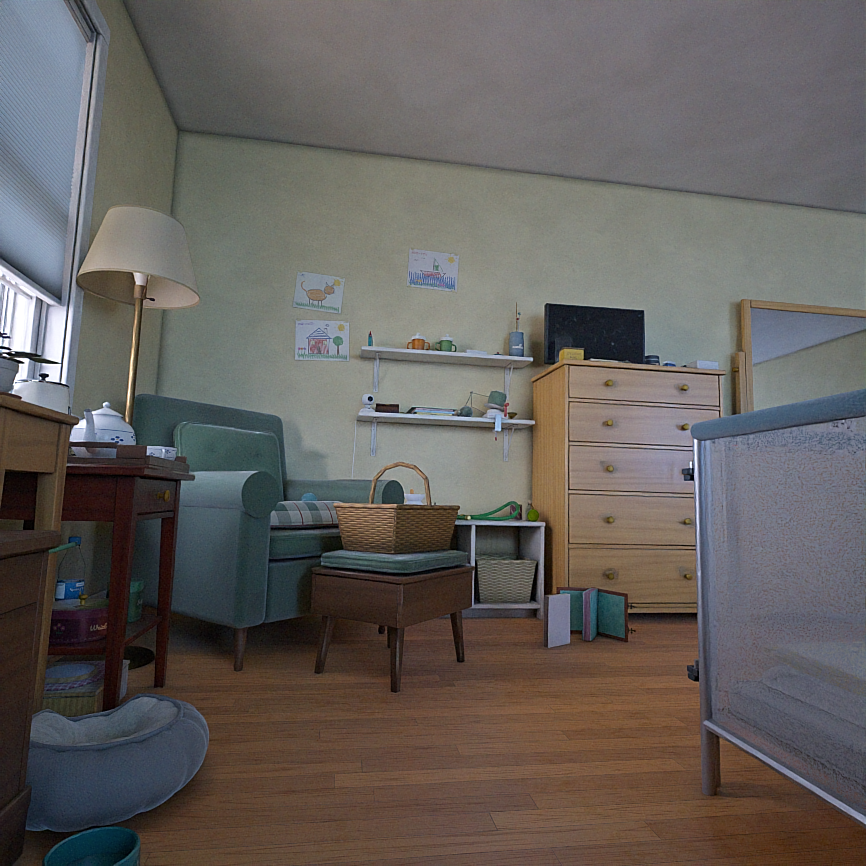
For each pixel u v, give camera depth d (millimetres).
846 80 2581
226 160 3098
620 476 2738
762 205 3616
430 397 3138
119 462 1323
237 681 1702
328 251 3134
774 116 2831
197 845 908
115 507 1310
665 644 2304
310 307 3084
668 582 2719
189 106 2882
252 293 3043
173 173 3018
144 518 1415
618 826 995
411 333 3160
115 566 1297
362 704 1543
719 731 1083
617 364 2783
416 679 1769
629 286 3405
